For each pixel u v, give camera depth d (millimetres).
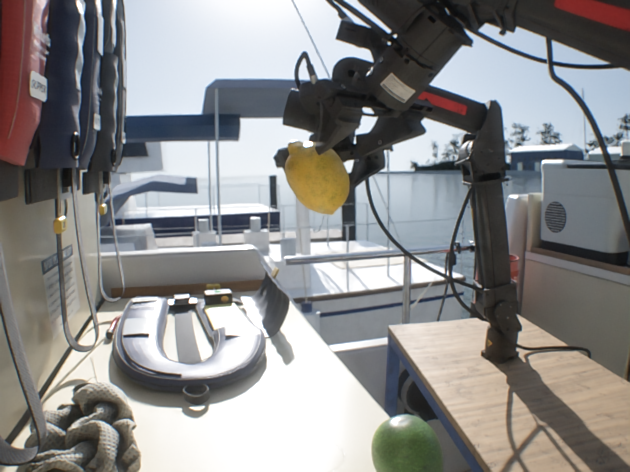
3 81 324
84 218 909
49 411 431
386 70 407
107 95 741
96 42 622
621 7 285
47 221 648
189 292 1104
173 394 570
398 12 373
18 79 334
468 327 906
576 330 1146
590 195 1097
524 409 542
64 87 466
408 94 415
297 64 581
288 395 577
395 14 377
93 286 954
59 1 431
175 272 1122
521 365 688
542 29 337
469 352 771
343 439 464
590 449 427
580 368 641
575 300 1155
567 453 426
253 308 956
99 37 629
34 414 330
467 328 900
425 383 682
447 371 699
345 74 647
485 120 645
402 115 484
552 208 1259
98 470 357
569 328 1176
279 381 621
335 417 515
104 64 721
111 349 721
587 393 555
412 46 380
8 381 435
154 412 515
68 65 464
